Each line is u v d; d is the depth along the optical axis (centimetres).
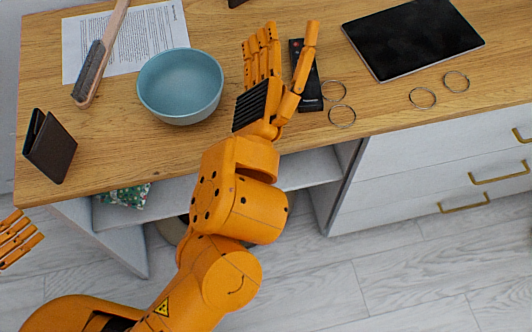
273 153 51.6
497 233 146.7
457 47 82.9
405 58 81.6
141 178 70.8
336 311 134.8
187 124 71.4
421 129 81.0
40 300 136.2
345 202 110.1
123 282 138.8
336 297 136.8
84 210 92.9
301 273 140.3
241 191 47.0
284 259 142.4
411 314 134.5
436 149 92.0
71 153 71.6
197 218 48.0
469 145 94.6
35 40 84.6
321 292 137.5
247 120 54.4
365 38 83.9
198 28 86.1
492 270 140.9
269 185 51.8
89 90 77.1
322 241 145.3
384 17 86.6
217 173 47.6
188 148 73.3
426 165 99.6
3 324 132.9
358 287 138.3
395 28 85.2
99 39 84.7
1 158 133.8
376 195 111.1
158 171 71.2
